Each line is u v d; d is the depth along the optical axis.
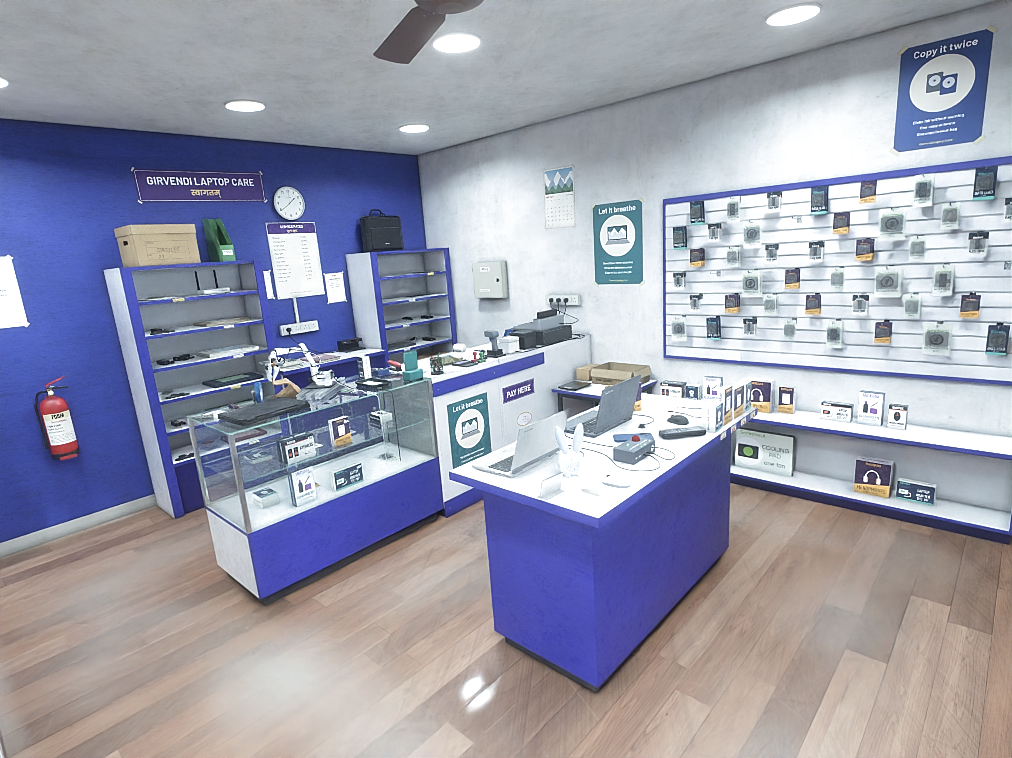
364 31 2.438
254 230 4.436
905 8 2.633
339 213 4.958
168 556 3.363
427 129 4.358
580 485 2.006
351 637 2.517
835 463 3.525
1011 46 2.625
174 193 4.000
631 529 2.113
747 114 3.444
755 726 1.912
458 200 5.260
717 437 2.404
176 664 2.426
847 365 3.351
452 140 4.914
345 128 4.182
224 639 2.567
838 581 2.659
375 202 5.214
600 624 2.016
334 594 2.854
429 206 5.546
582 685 2.146
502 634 2.367
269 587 2.760
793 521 3.234
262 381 4.225
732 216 3.533
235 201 4.308
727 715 1.964
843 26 2.810
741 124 3.478
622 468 2.124
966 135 2.795
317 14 2.238
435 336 5.809
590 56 2.980
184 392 3.977
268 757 1.932
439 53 2.771
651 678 2.155
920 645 2.221
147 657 2.484
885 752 1.784
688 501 2.472
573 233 4.480
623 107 3.971
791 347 3.541
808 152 3.269
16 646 2.627
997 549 2.819
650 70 3.305
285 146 4.547
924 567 2.717
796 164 3.324
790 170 3.351
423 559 3.120
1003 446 2.818
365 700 2.150
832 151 3.189
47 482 3.642
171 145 3.956
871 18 2.729
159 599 2.923
